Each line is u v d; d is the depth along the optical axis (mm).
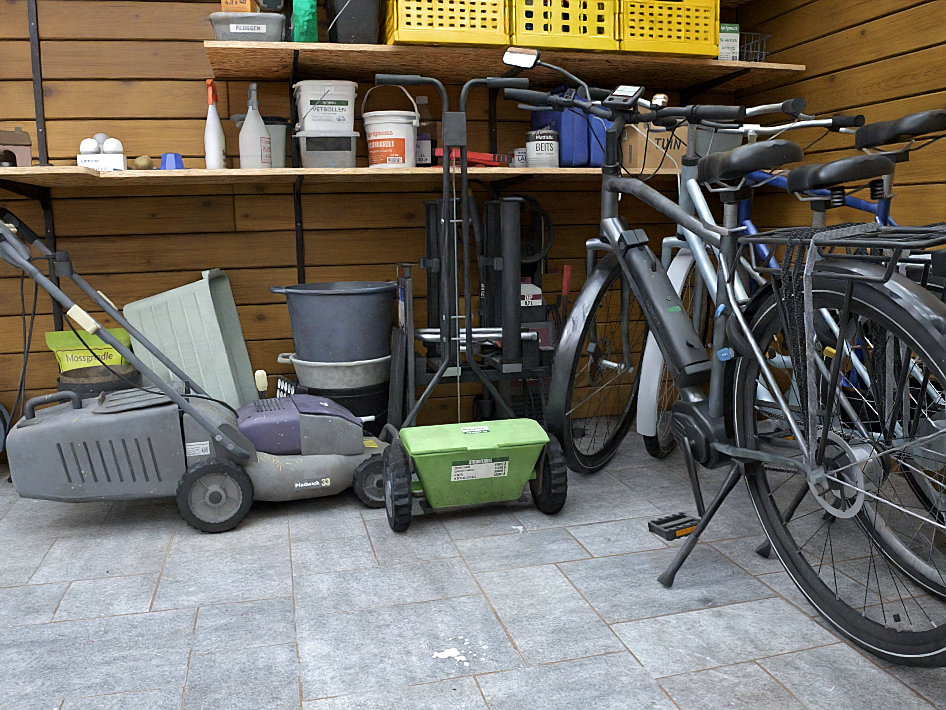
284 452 2130
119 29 2509
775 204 2884
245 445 2062
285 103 2675
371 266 2837
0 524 2092
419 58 2399
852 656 1381
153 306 2450
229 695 1307
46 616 1579
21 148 2034
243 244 2715
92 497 1956
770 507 1625
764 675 1334
